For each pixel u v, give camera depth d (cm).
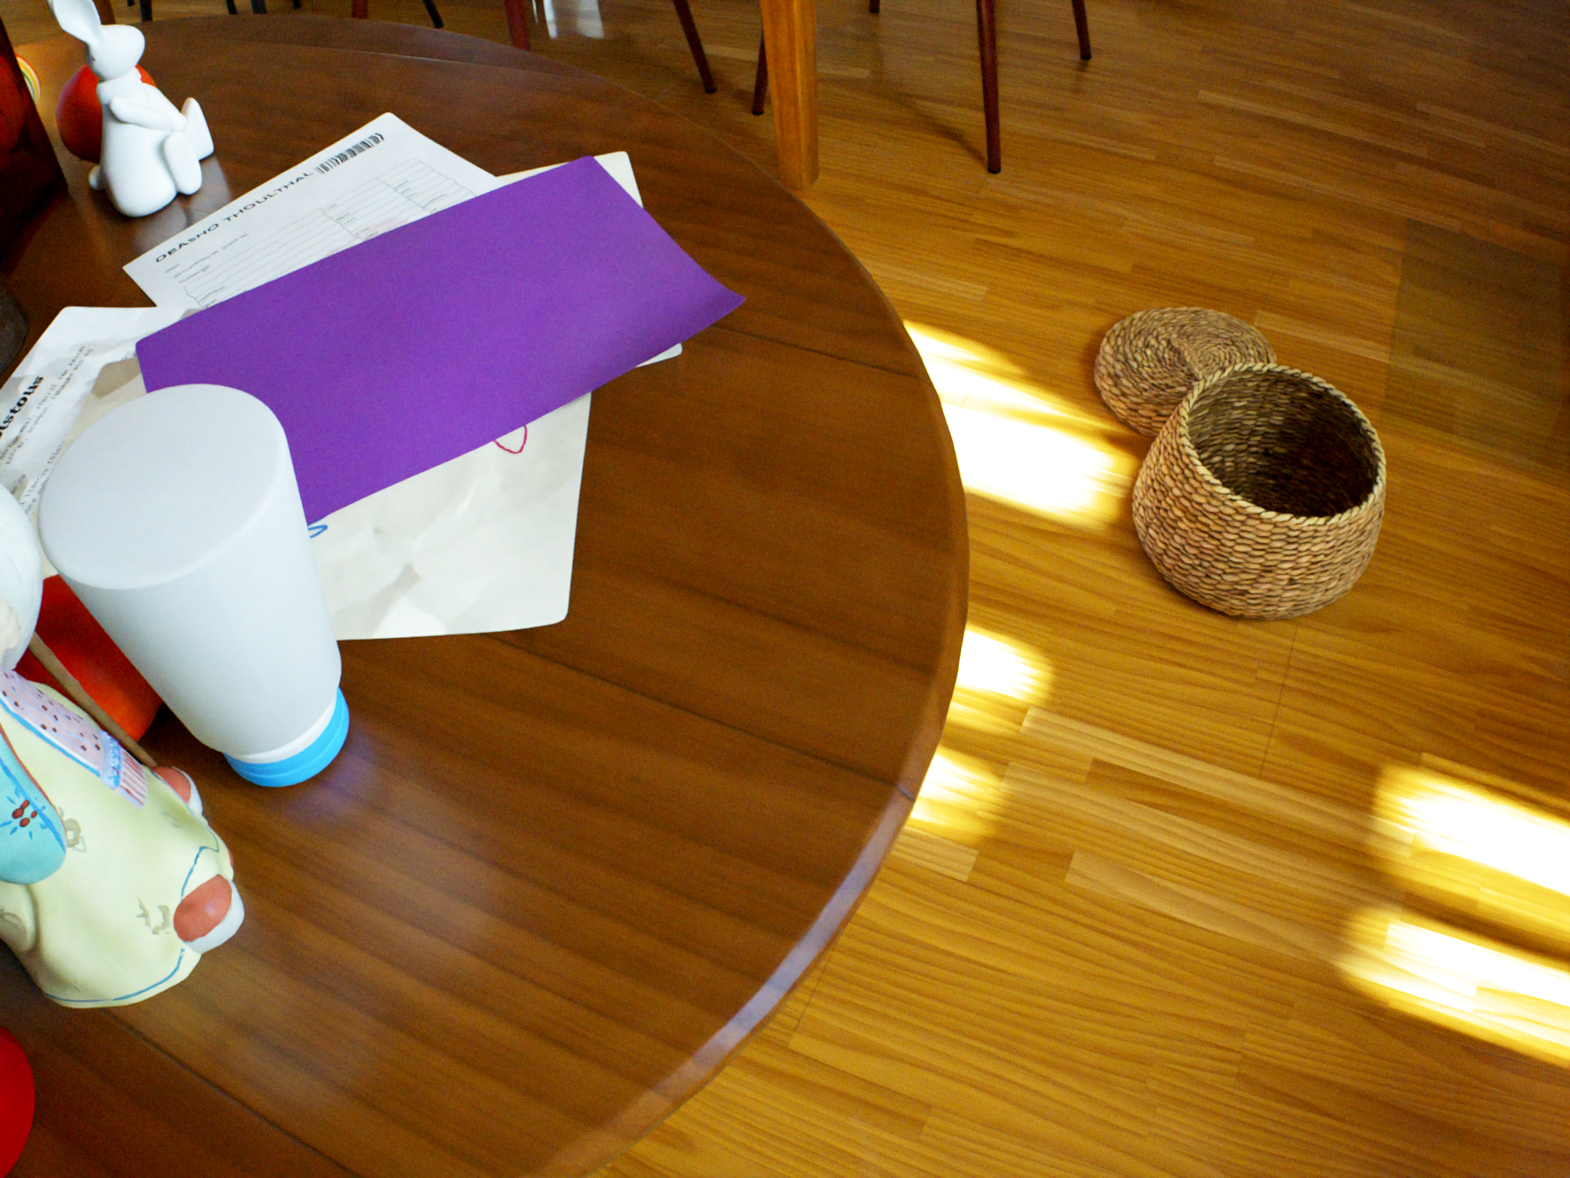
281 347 46.3
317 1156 27.3
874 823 32.8
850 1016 105.7
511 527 39.9
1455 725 120.3
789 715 35.0
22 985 30.1
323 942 31.0
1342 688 124.2
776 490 40.5
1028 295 166.3
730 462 41.4
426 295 47.8
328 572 39.0
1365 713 122.1
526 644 37.0
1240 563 123.2
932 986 107.1
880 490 40.2
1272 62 208.5
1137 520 134.4
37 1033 29.2
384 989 30.2
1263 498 140.3
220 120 59.7
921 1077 101.8
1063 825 116.4
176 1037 29.3
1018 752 121.8
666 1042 29.2
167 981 30.0
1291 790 117.1
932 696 35.3
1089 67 207.0
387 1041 29.3
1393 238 173.4
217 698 28.9
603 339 45.4
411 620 37.7
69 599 32.4
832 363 44.2
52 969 28.2
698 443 42.0
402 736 35.1
